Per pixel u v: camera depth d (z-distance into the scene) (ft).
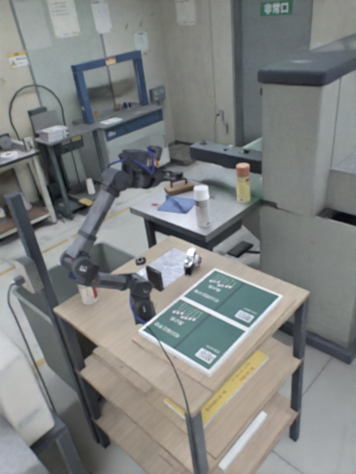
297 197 6.513
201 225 6.345
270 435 5.628
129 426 6.008
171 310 4.678
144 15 15.577
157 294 5.097
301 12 12.810
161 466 5.470
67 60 13.895
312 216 6.515
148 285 4.555
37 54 13.131
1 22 12.147
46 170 14.302
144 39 15.873
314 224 6.642
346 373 7.252
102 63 13.617
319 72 5.339
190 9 15.013
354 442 6.220
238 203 6.960
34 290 4.789
